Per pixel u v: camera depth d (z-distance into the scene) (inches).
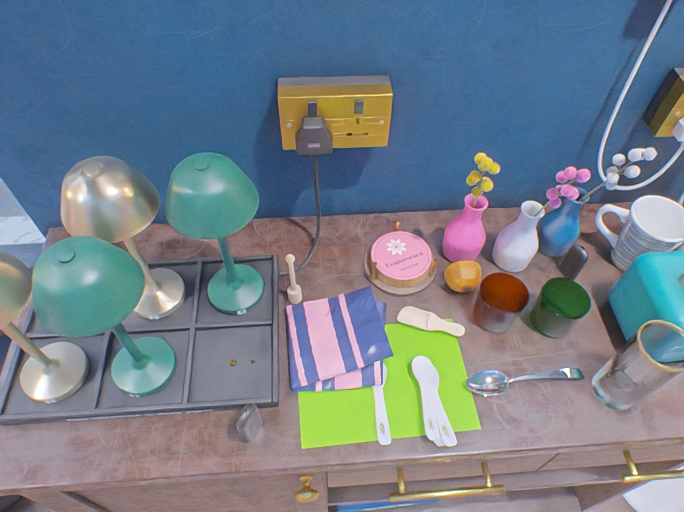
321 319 29.55
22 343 24.02
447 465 30.08
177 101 26.92
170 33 23.90
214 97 26.90
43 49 24.04
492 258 33.25
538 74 27.33
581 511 54.11
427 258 31.56
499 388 27.87
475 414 27.17
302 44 24.87
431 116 29.04
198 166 22.19
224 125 28.41
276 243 33.54
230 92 26.73
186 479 25.47
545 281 32.29
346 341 28.10
